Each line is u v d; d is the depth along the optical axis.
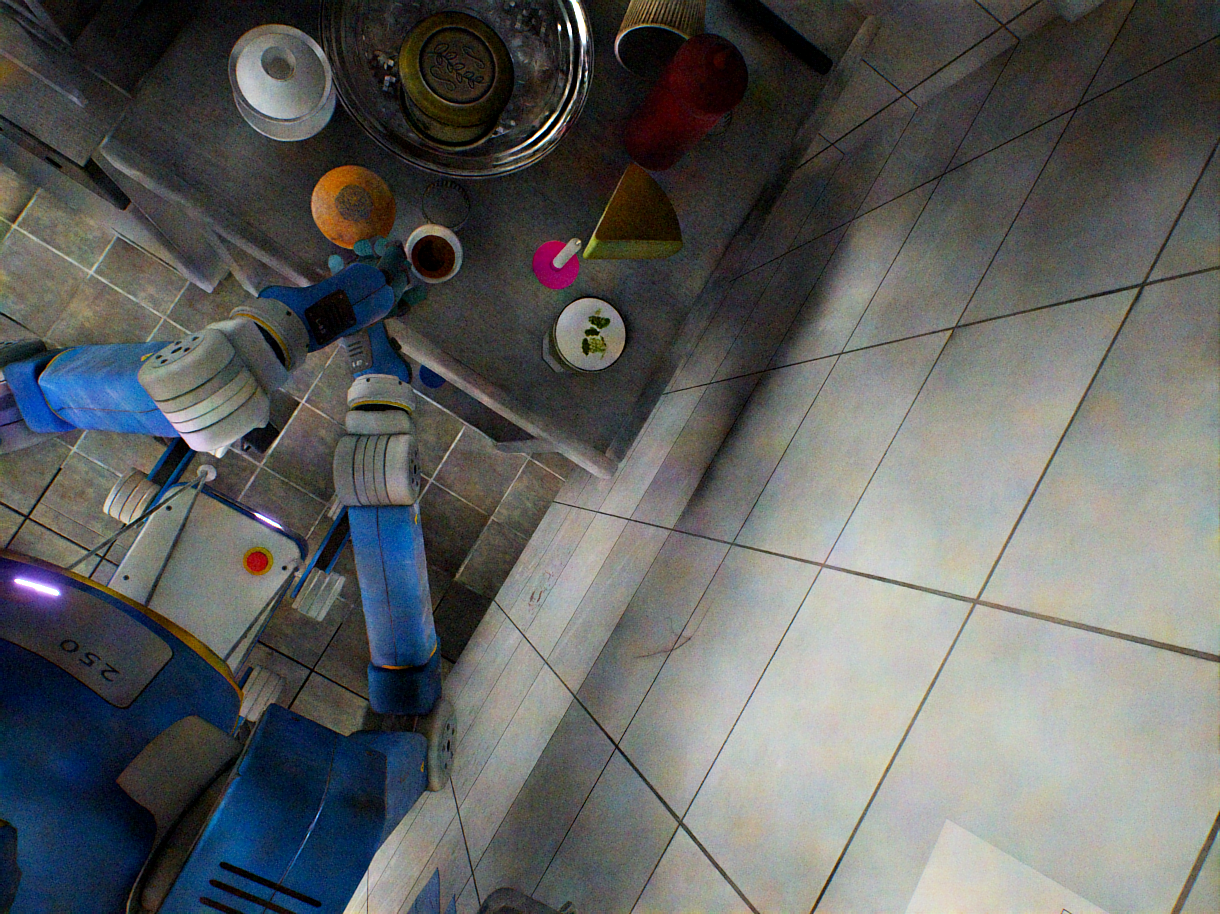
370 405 0.829
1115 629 0.461
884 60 1.186
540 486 1.916
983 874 0.442
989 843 0.456
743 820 0.655
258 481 1.771
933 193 1.007
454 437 1.868
